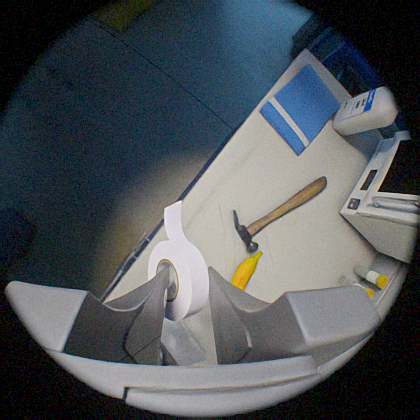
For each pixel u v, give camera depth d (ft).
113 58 3.876
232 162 1.434
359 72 1.650
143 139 4.135
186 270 0.404
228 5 4.054
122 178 4.155
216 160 1.419
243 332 0.185
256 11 4.151
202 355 1.500
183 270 0.411
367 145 1.579
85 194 4.082
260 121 1.432
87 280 4.254
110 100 3.964
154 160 4.206
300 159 1.502
